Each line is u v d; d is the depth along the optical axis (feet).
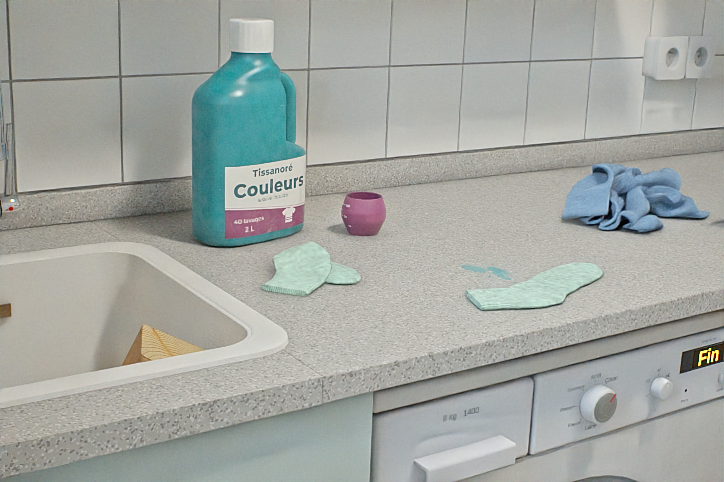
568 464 4.142
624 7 6.419
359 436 3.426
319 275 4.081
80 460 2.893
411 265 4.368
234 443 3.162
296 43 5.237
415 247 4.629
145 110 4.887
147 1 4.765
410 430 3.615
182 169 5.063
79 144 4.752
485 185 5.886
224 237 4.485
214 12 4.957
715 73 7.030
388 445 3.576
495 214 5.255
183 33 4.897
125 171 4.906
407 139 5.756
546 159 6.334
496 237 4.839
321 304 3.858
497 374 3.791
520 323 3.741
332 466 3.394
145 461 3.008
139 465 3.000
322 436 3.341
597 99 6.482
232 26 4.436
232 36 4.446
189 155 5.066
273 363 3.304
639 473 4.412
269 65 4.475
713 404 4.585
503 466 3.791
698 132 7.046
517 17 5.975
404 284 4.121
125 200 4.916
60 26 4.576
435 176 5.897
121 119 4.845
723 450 4.715
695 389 4.462
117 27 4.717
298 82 5.297
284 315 3.730
